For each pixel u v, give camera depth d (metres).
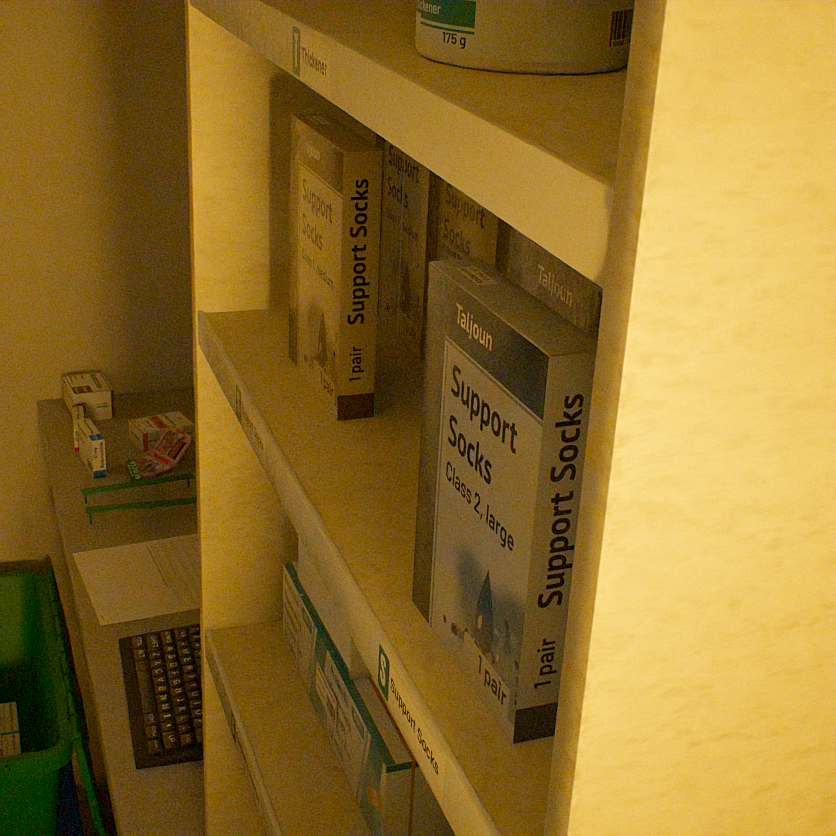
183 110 2.336
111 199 2.358
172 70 2.302
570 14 0.575
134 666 1.673
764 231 0.379
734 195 0.371
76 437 2.251
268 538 1.217
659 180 0.361
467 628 0.627
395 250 1.056
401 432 0.900
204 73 1.028
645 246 0.368
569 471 0.540
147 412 2.431
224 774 1.311
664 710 0.444
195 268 1.089
